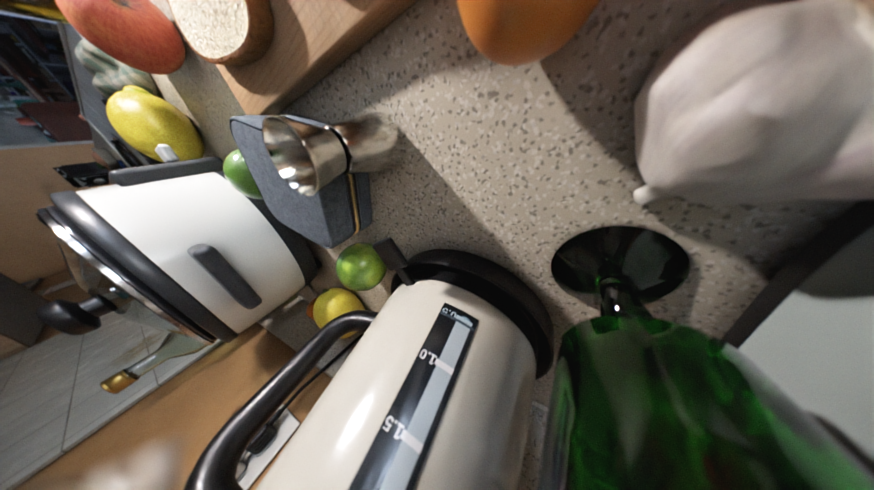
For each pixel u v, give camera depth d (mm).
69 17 153
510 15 55
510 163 116
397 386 102
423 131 131
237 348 457
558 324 164
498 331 130
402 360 111
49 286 1197
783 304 80
